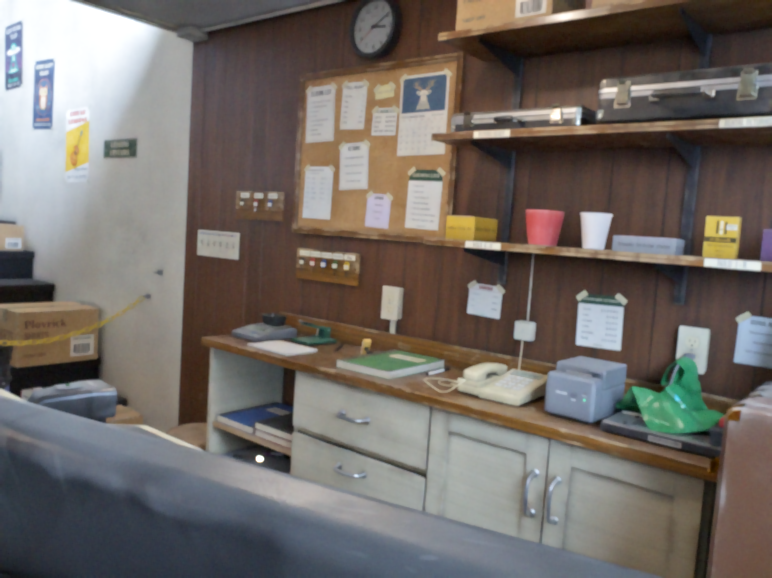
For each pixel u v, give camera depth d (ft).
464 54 6.998
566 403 5.313
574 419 5.286
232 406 8.351
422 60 7.312
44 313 11.126
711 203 5.554
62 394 2.877
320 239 8.476
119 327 11.678
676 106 4.874
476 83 6.961
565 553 0.386
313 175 8.461
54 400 2.848
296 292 8.784
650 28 5.438
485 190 6.926
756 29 5.310
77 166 12.490
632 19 5.252
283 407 8.646
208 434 8.140
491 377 6.101
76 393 2.907
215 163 9.815
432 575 0.372
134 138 11.179
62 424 0.556
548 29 5.641
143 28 10.945
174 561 0.462
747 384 5.418
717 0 4.735
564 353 6.419
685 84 4.827
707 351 5.573
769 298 5.302
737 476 3.251
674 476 4.612
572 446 5.083
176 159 10.445
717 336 5.552
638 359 5.972
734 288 5.461
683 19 5.005
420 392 5.919
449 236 6.389
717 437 4.525
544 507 5.279
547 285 6.513
